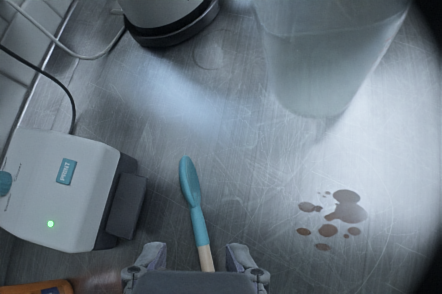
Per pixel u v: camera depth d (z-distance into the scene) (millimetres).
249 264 111
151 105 339
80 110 390
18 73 343
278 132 263
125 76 377
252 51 309
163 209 281
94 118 371
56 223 220
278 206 238
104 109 370
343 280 197
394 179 207
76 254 303
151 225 280
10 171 246
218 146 282
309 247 216
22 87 354
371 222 204
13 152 254
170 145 306
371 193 211
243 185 257
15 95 345
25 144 250
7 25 314
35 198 223
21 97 355
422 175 198
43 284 258
